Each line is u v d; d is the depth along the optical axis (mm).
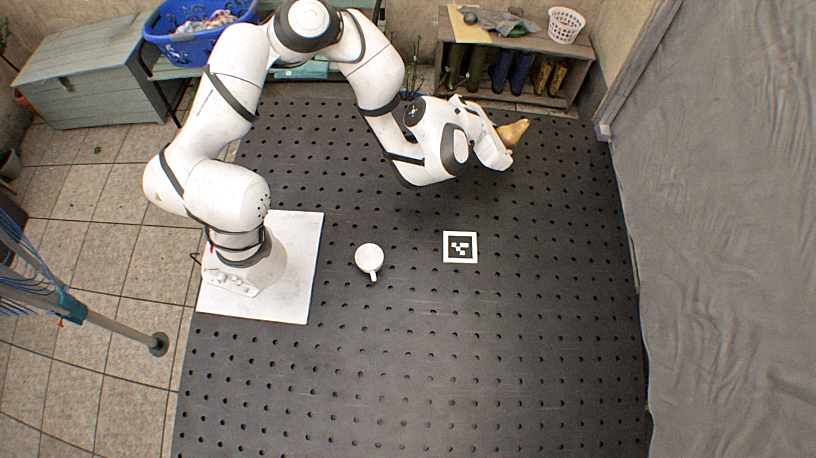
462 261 973
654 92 889
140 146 2082
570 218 1031
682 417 698
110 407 1467
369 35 681
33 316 1612
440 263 970
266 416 807
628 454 776
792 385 416
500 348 886
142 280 1738
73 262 1758
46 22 1794
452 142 801
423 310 920
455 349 884
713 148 663
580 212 1040
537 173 1087
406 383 850
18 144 2100
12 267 1721
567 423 813
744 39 534
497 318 916
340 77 2288
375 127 835
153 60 1889
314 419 810
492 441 798
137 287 1721
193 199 592
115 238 1827
